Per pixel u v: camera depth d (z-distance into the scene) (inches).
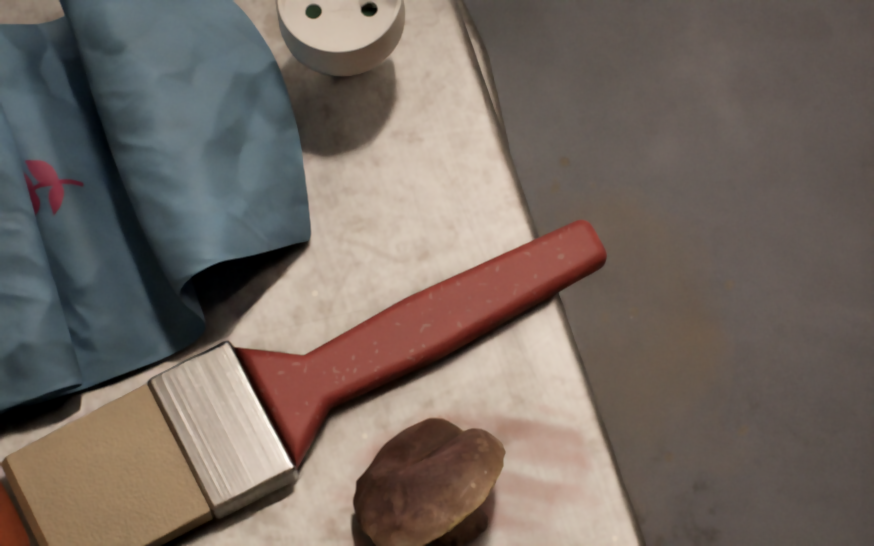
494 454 31.99
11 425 33.80
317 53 32.88
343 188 34.73
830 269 71.35
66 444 33.14
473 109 35.05
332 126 35.00
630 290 71.24
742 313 71.00
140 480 32.96
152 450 33.07
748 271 71.37
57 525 32.84
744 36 73.48
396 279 34.33
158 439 33.11
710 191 72.09
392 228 34.55
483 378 33.90
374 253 34.45
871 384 70.34
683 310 71.05
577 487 33.45
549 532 33.27
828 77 73.07
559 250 33.93
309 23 33.44
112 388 33.93
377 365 33.44
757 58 73.28
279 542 33.28
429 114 35.04
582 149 72.52
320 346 33.61
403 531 31.64
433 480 31.73
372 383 33.47
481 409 33.78
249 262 34.43
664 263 71.47
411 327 33.60
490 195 34.67
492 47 73.49
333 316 34.19
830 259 71.44
